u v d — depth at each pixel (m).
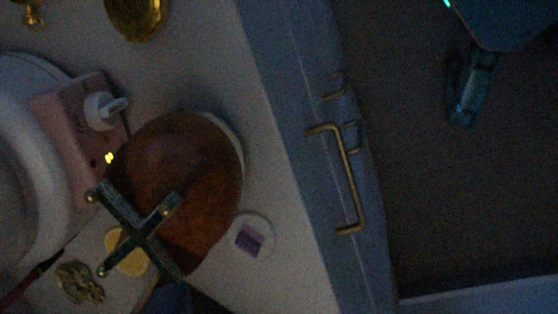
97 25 0.288
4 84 0.252
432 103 1.092
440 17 1.004
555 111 1.031
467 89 0.832
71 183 0.270
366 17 1.043
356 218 0.573
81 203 0.275
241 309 0.367
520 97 1.036
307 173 0.359
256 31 0.307
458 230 1.223
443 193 1.187
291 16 0.452
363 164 0.840
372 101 1.127
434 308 1.215
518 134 1.073
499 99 1.049
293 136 0.341
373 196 0.892
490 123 1.078
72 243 0.382
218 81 0.284
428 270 1.302
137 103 0.306
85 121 0.267
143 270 0.369
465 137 1.108
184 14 0.271
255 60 0.275
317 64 0.552
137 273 0.372
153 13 0.261
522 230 1.177
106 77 0.303
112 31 0.287
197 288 0.369
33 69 0.279
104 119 0.268
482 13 0.747
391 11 1.024
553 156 1.076
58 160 0.260
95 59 0.299
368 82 1.110
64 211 0.271
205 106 0.294
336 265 0.386
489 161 1.119
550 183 1.105
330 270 0.343
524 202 1.143
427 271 1.304
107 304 0.406
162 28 0.278
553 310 1.053
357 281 0.474
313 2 0.667
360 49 1.079
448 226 1.225
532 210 1.147
